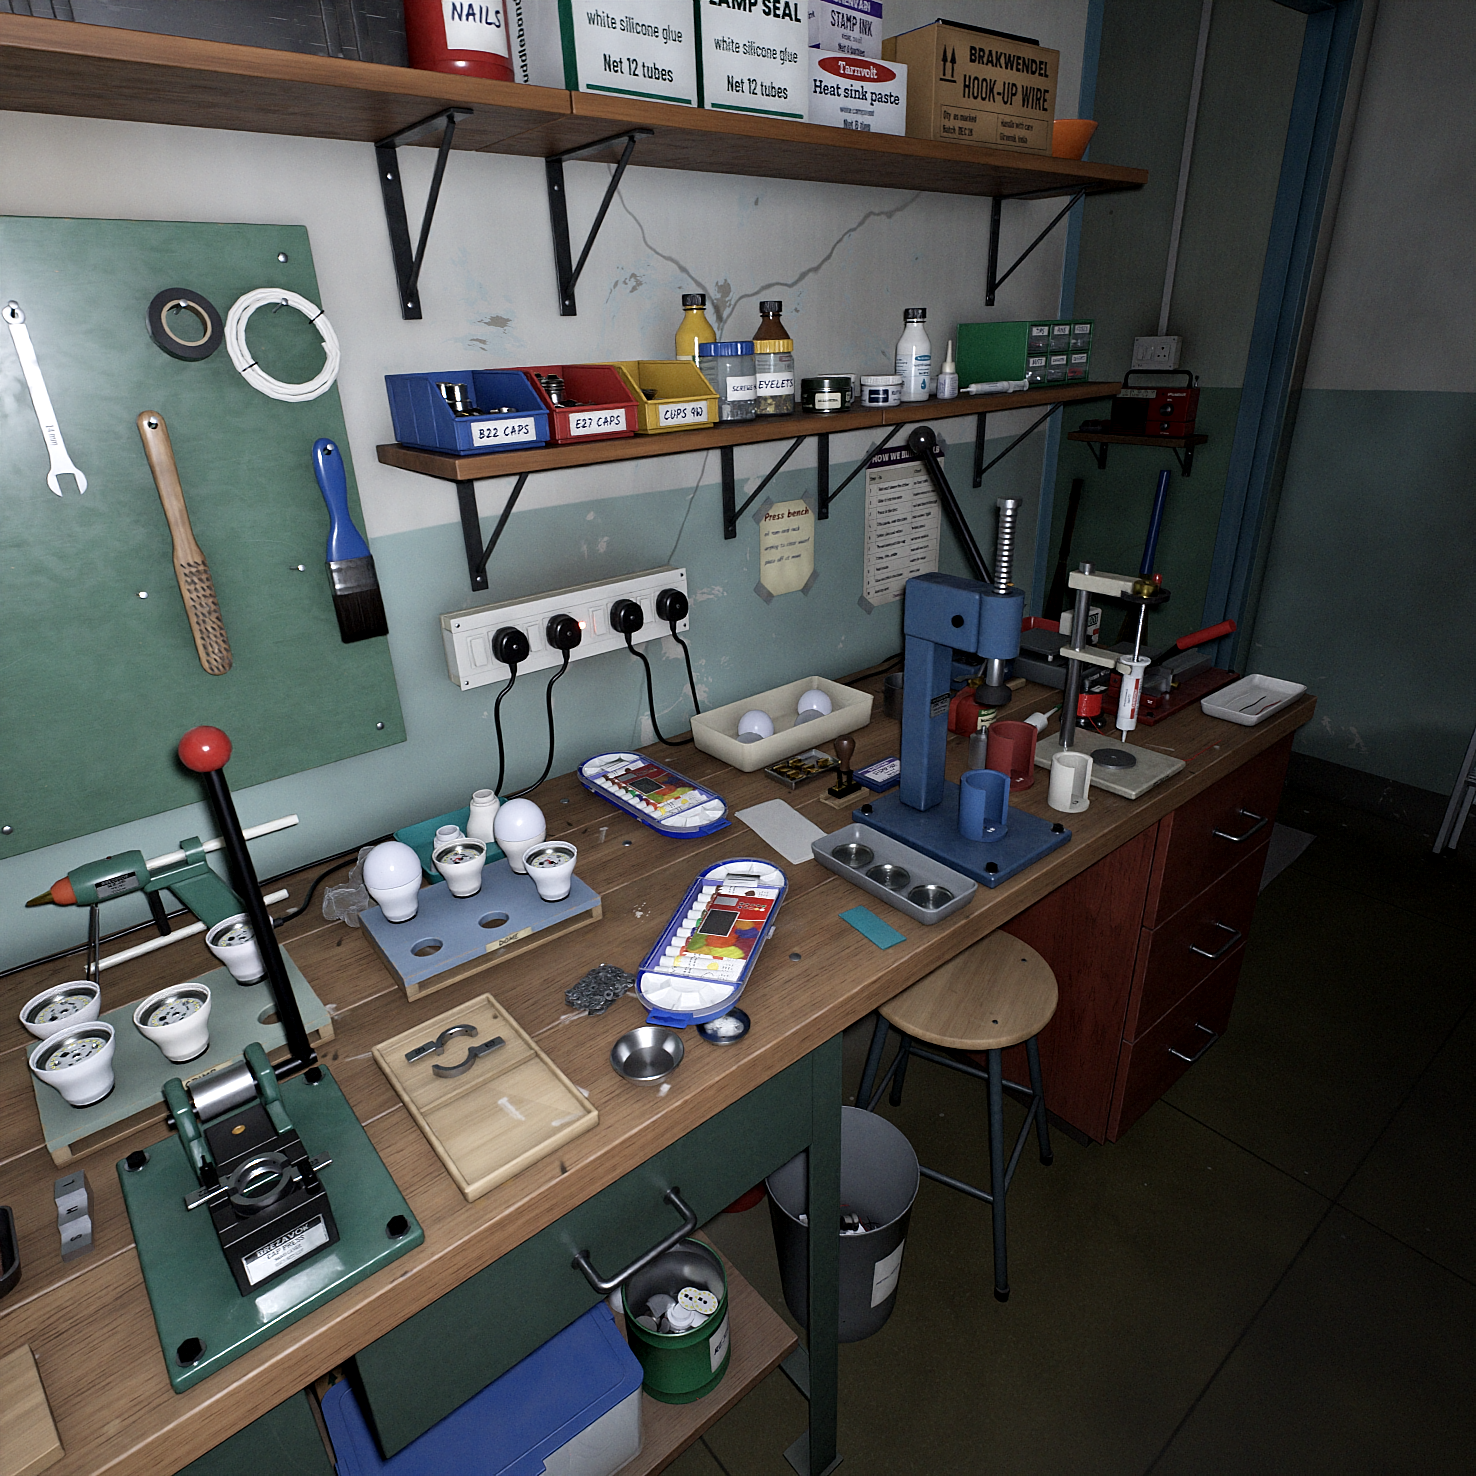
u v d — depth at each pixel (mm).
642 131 951
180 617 973
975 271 1612
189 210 888
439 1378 719
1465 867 2503
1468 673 2493
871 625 1709
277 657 1046
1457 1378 1316
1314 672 2790
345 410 1028
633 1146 745
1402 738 2659
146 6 689
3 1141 753
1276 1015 2004
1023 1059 1690
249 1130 675
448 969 929
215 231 896
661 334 1253
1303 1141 1699
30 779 929
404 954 917
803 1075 922
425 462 959
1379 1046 1910
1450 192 2245
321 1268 625
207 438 941
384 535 1095
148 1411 558
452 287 1062
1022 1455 1245
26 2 645
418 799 1223
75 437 873
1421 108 2243
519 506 1194
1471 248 2245
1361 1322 1393
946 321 1602
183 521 921
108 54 657
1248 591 2779
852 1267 1298
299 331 966
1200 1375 1331
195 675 998
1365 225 2391
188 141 872
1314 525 2678
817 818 1201
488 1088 780
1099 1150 1696
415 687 1175
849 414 1219
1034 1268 1490
